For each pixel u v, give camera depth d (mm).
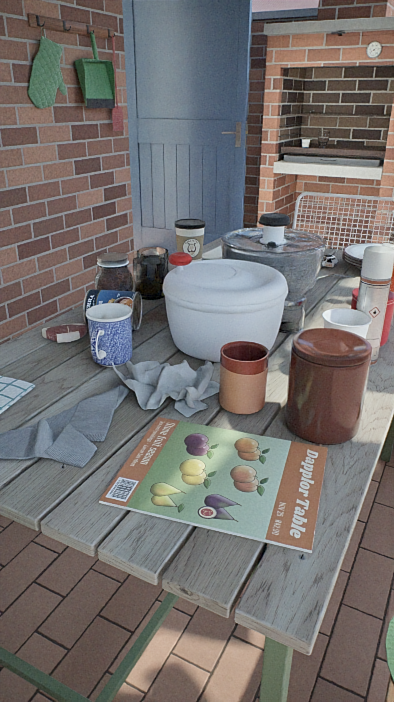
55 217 2675
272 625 530
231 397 869
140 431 837
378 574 1494
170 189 4264
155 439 809
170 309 1057
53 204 2643
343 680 1221
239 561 602
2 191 2345
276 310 1035
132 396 935
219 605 554
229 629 1337
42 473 742
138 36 3895
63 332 1137
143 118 4118
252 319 1002
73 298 2930
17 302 2562
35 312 2686
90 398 904
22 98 2339
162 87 3966
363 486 720
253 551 616
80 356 1079
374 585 1460
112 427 847
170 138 4085
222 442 803
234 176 3980
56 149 2585
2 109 2256
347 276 1555
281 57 3604
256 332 1022
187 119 3968
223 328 1001
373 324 1003
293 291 1212
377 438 823
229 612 555
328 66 3493
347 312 1013
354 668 1247
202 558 606
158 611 1199
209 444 798
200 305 986
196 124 3952
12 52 2242
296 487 710
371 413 888
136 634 1323
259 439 810
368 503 1757
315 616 539
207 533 641
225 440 807
